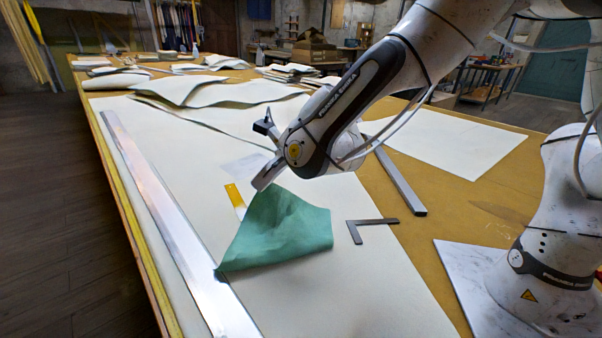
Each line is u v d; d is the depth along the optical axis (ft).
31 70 12.349
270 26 23.875
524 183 3.371
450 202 2.880
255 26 22.909
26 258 4.949
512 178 3.477
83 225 5.817
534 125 15.158
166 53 11.573
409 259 2.100
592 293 1.538
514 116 16.774
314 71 9.501
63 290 4.416
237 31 22.510
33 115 11.903
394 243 2.251
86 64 8.488
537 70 23.607
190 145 3.824
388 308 1.711
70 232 5.607
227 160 3.467
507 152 4.288
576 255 1.403
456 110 17.325
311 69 9.150
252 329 1.527
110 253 5.167
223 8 21.166
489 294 1.826
